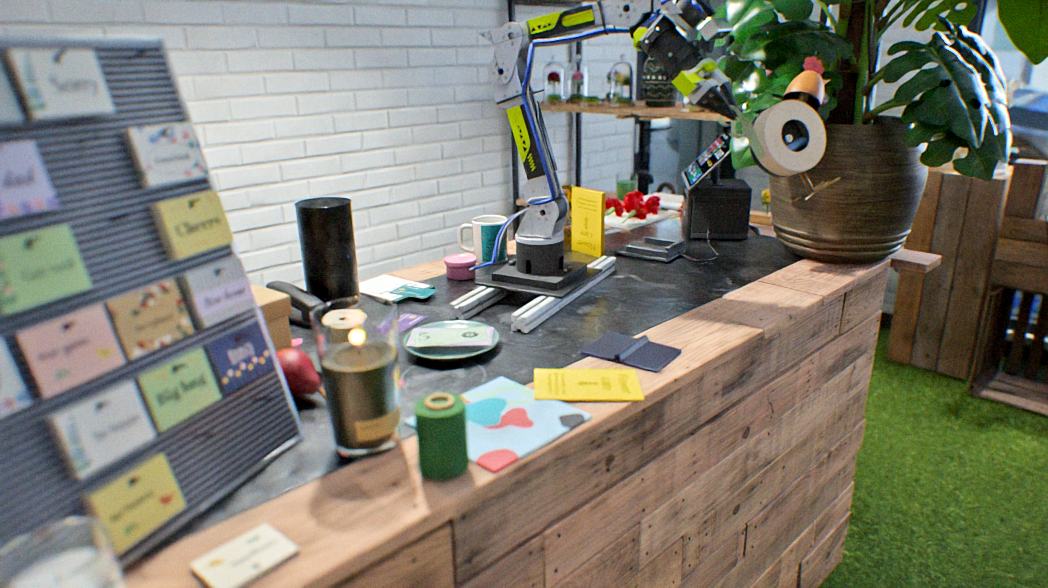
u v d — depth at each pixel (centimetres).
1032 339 289.8
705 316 125.0
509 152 272.4
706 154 179.1
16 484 58.5
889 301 355.9
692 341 114.4
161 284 71.8
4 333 59.1
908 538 204.0
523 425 88.9
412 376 103.8
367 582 72.4
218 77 191.3
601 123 306.5
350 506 74.1
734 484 131.7
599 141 308.1
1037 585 185.3
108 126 69.9
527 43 126.9
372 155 230.3
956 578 186.7
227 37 190.4
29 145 62.0
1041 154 527.8
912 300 304.0
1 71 60.8
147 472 67.1
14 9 157.2
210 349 76.1
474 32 247.8
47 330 60.9
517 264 135.3
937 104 127.9
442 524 79.3
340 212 125.3
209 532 70.4
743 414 127.3
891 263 157.8
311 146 214.5
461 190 259.9
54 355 61.1
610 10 113.7
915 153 142.1
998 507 217.1
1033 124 533.4
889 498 221.1
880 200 143.2
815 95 114.4
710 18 106.5
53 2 161.9
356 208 230.4
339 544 68.4
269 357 83.2
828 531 179.4
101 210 68.3
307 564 65.7
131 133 70.6
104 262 67.8
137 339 68.7
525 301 134.2
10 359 58.7
